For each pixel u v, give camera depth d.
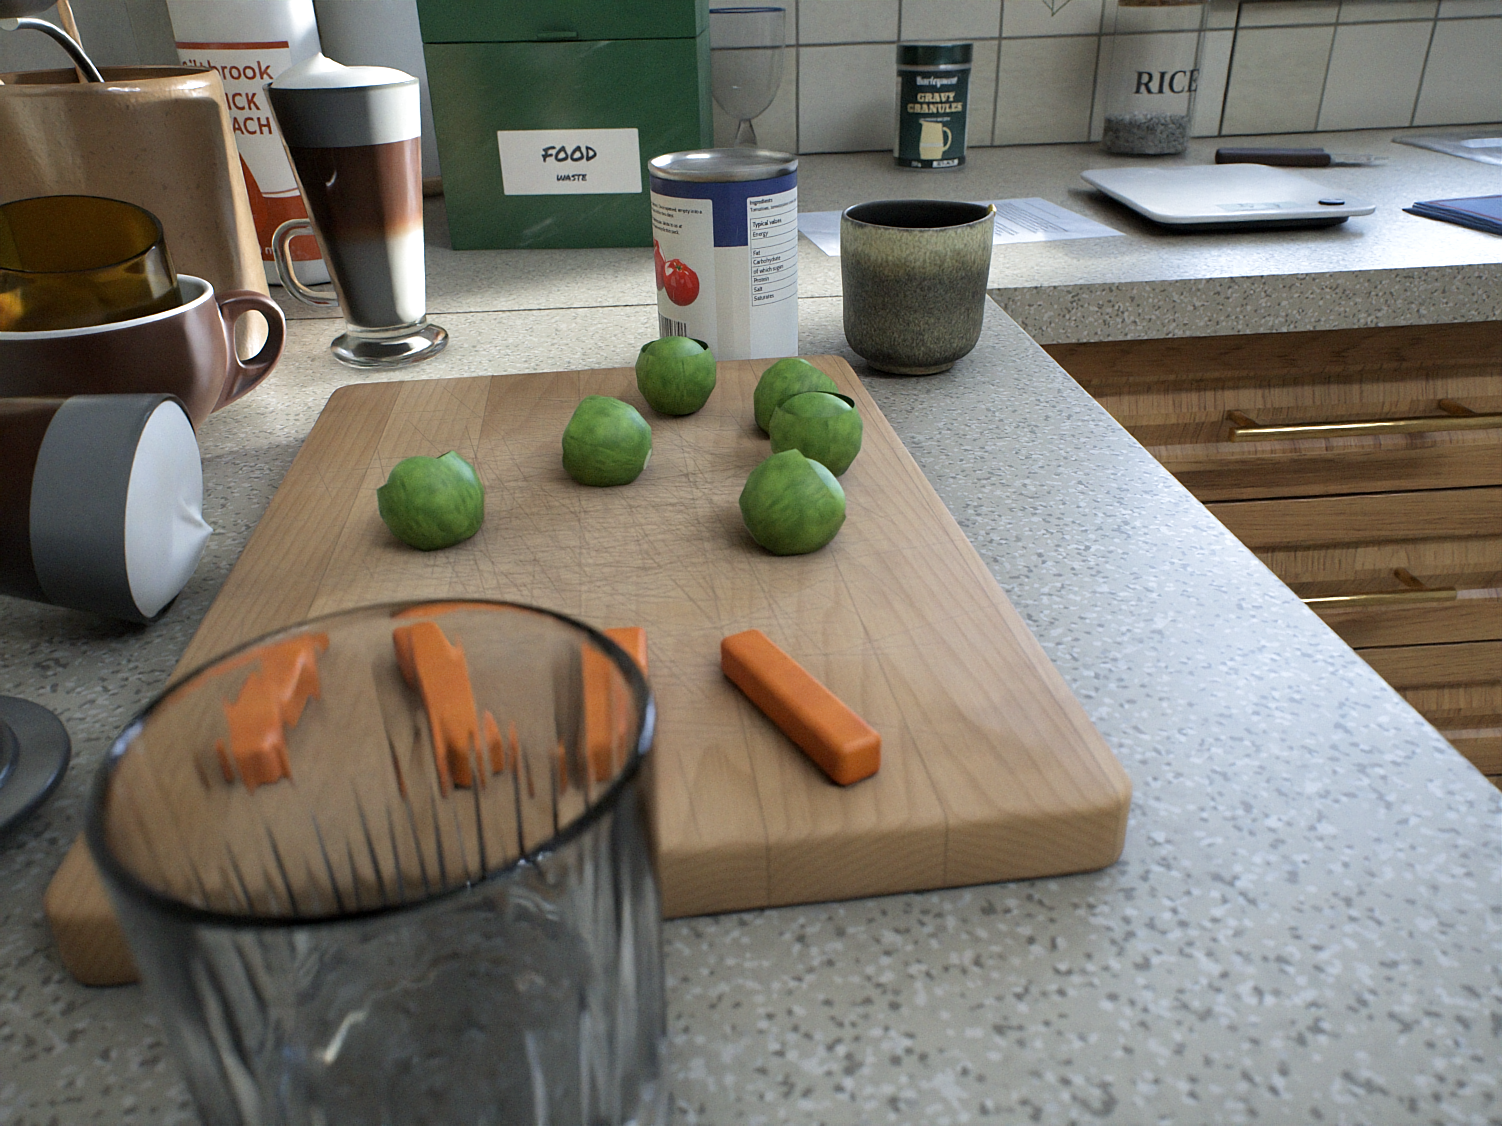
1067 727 0.301
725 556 0.392
